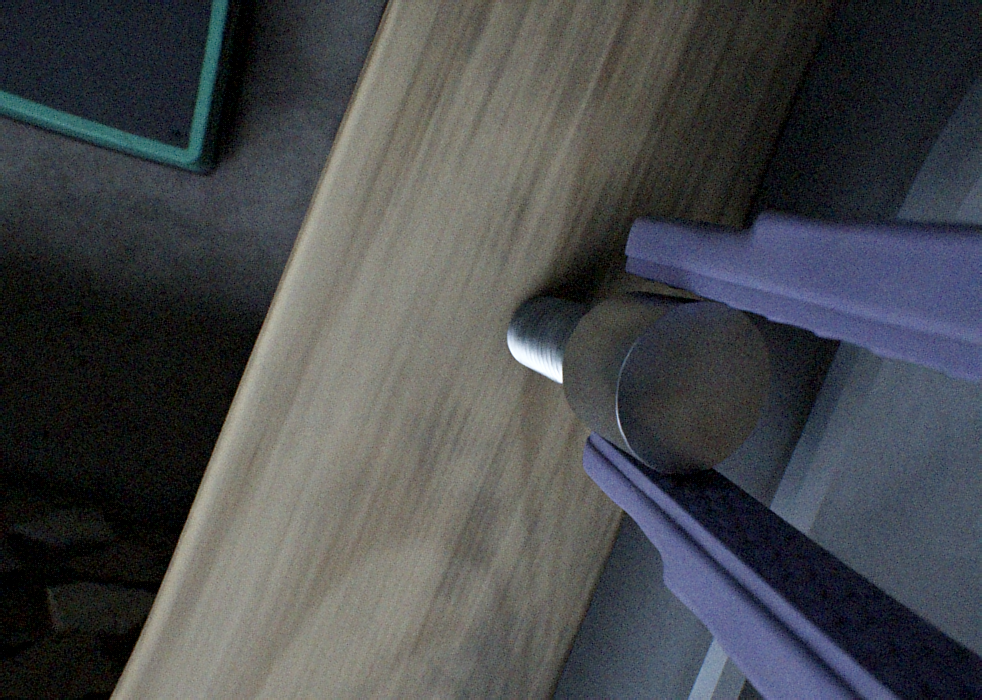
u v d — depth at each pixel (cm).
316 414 14.5
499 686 17.8
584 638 17.5
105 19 61.7
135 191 85.9
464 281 15.0
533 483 16.8
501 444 16.2
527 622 17.6
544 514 17.1
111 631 61.0
